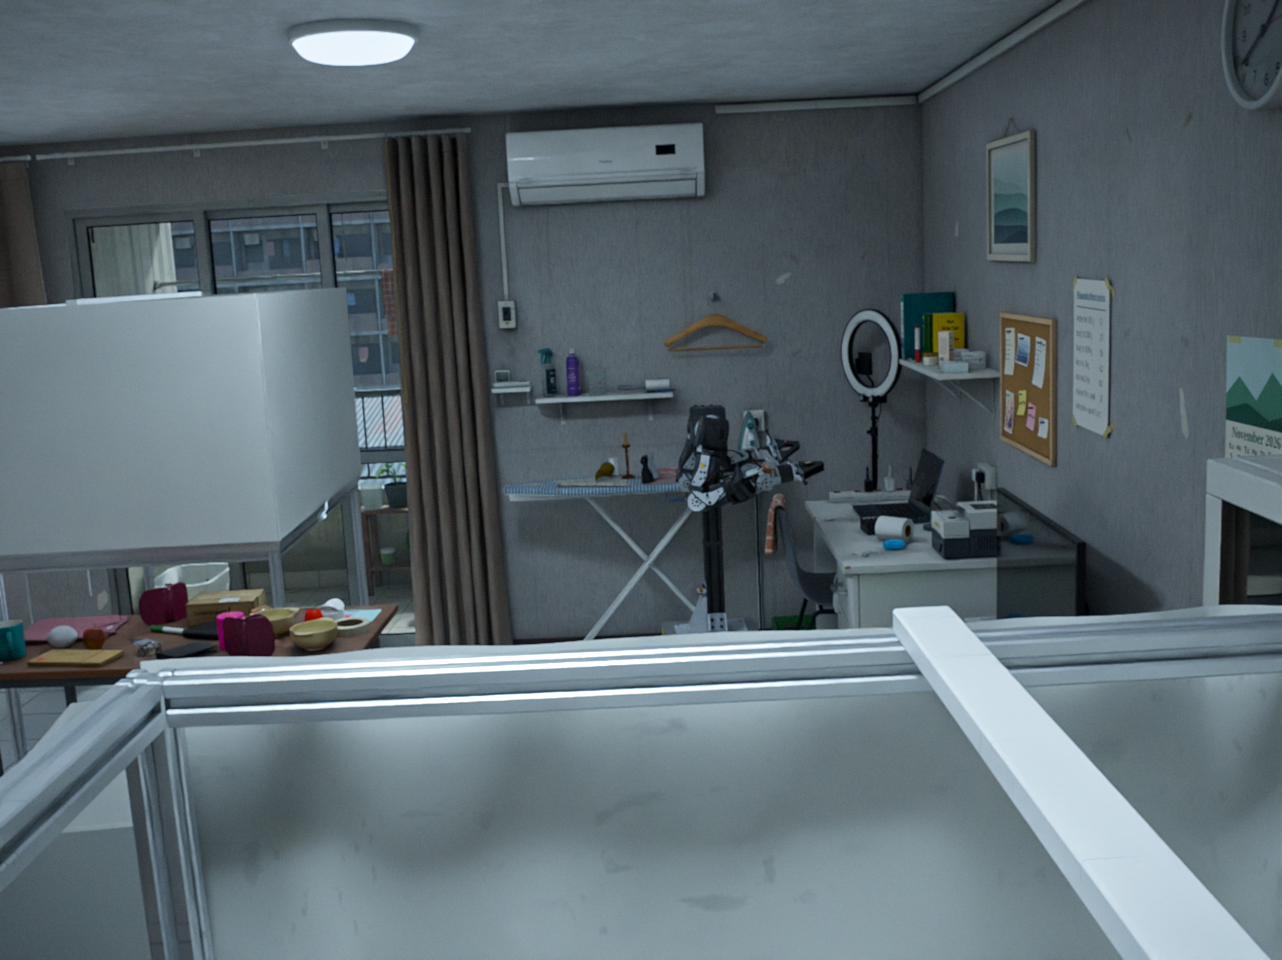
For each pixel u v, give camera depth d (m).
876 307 5.366
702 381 5.433
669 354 5.416
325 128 5.283
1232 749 0.822
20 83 3.791
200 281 5.423
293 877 0.824
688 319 5.390
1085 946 0.836
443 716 0.765
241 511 3.971
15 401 3.893
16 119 4.548
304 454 4.364
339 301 5.067
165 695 0.761
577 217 5.326
